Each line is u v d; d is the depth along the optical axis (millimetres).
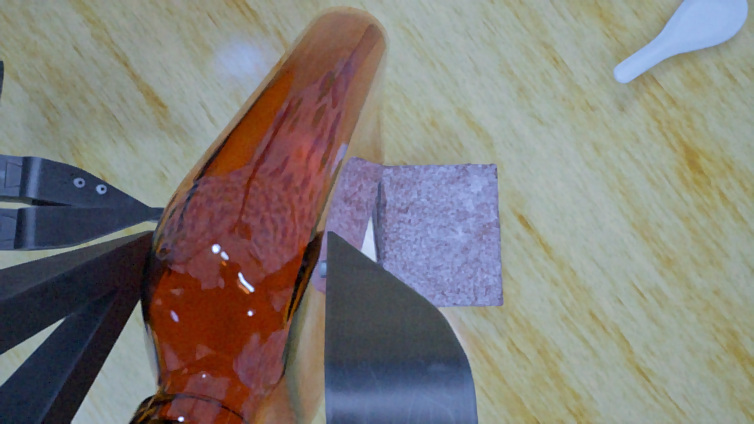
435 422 68
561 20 429
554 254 416
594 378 410
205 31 422
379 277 105
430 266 352
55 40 419
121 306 131
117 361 403
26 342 403
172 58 420
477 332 411
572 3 430
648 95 426
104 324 124
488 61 425
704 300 416
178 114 417
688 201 421
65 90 416
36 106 415
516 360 410
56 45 418
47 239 253
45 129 414
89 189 269
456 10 428
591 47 428
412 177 355
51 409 108
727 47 430
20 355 402
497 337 411
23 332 99
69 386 113
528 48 427
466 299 351
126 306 133
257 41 422
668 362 412
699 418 410
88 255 120
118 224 279
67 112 415
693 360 413
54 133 414
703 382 412
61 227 258
